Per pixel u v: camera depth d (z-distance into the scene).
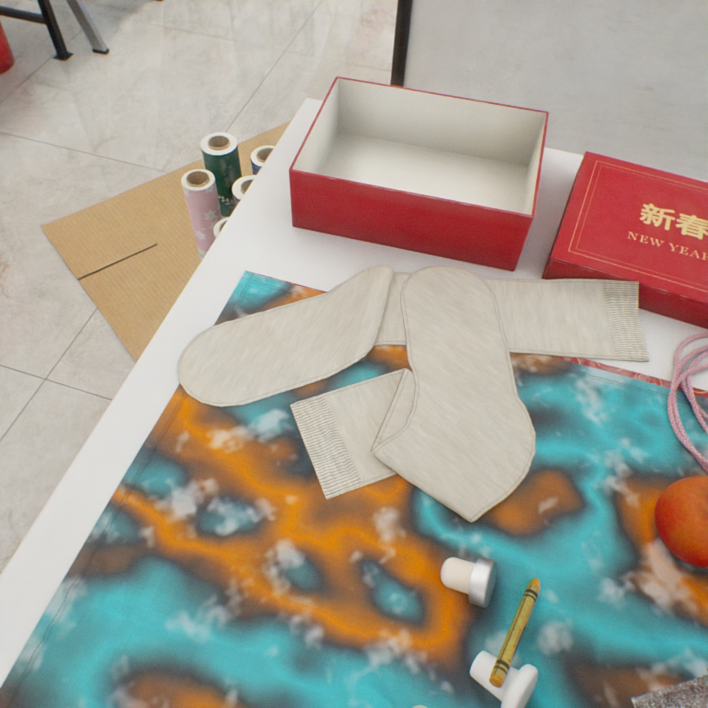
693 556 0.402
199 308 0.557
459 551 0.433
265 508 0.450
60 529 0.439
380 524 0.443
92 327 1.615
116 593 0.414
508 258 0.577
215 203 0.900
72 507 0.449
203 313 0.554
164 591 0.415
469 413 0.485
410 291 0.568
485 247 0.574
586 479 0.467
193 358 0.522
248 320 0.546
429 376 0.508
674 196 0.610
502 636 0.402
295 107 2.189
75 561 0.425
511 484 0.461
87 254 1.751
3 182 1.933
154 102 2.191
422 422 0.484
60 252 1.752
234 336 0.536
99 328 1.613
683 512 0.400
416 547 0.435
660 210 0.598
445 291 0.568
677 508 0.405
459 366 0.522
